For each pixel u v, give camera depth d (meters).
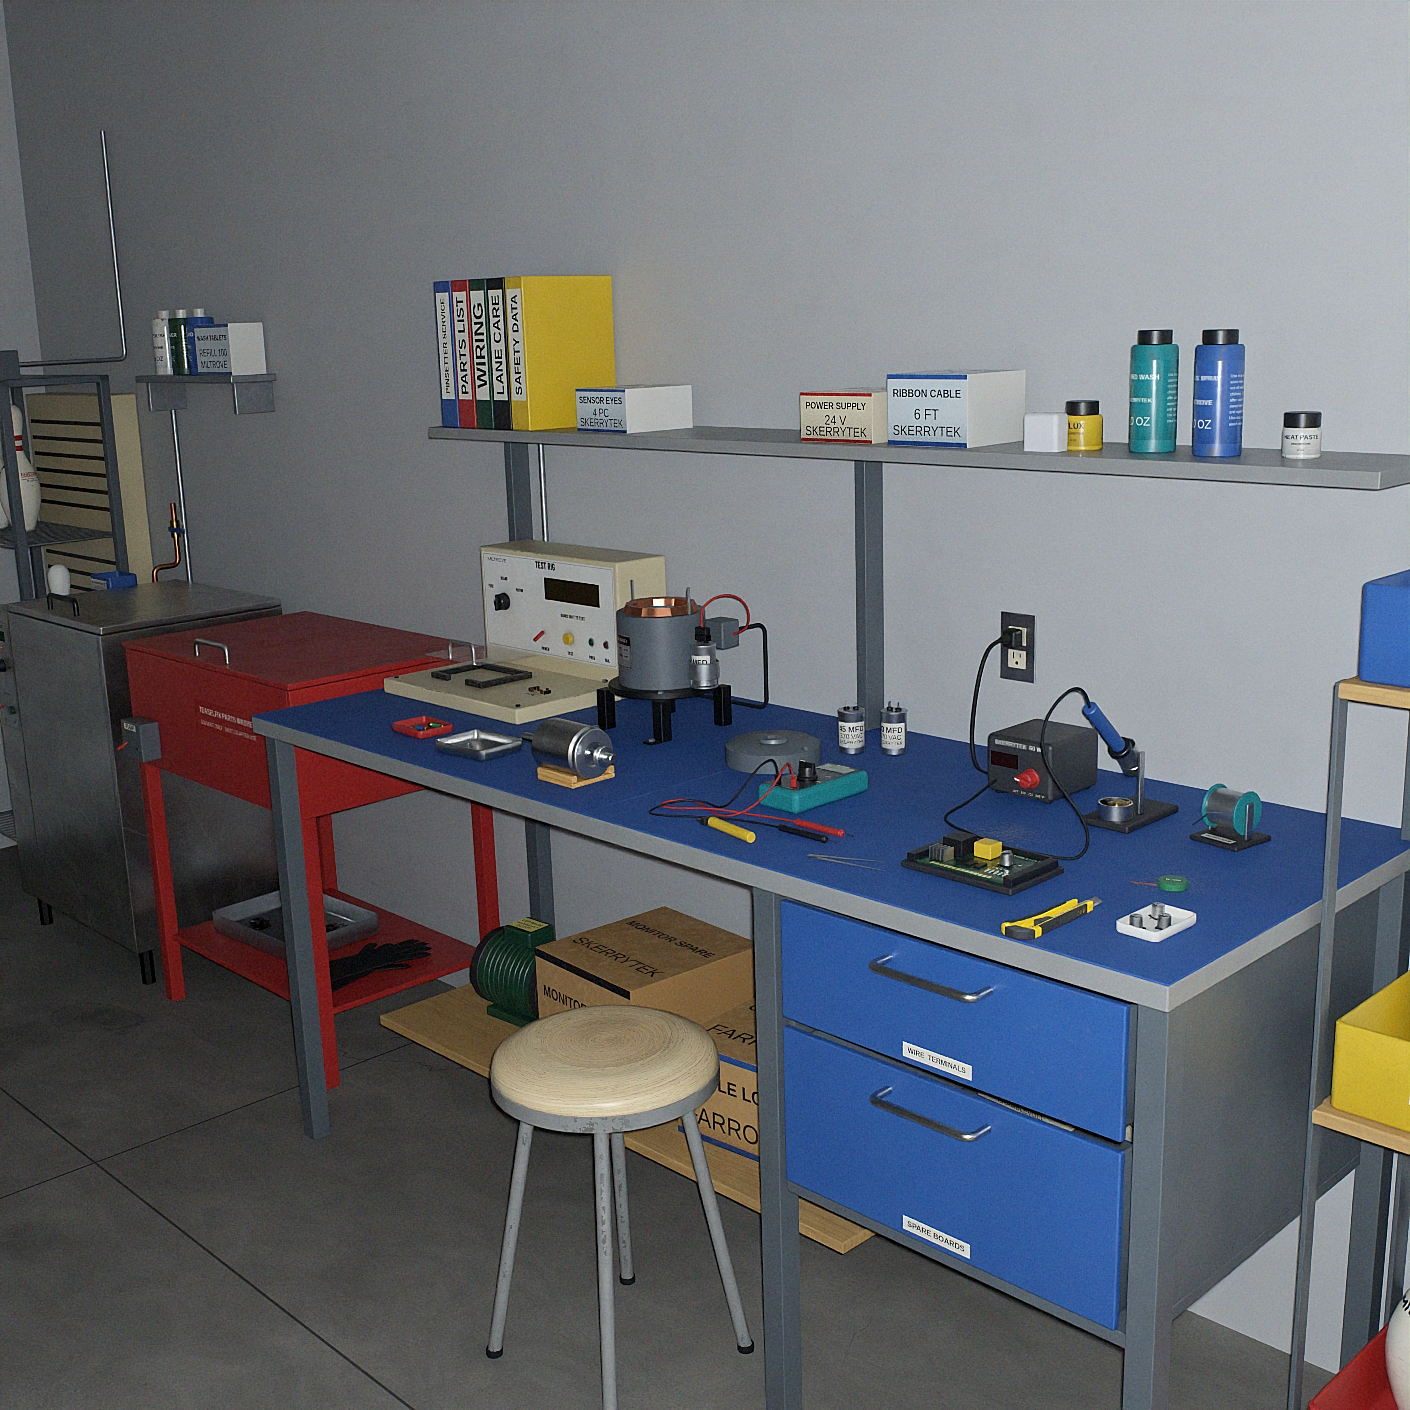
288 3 3.914
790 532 3.060
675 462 3.246
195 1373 2.645
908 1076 2.140
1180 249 2.399
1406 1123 2.034
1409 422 2.207
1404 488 2.229
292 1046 3.856
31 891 4.640
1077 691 2.671
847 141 2.798
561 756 2.646
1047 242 2.557
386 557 4.041
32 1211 3.152
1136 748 2.361
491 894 3.872
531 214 3.419
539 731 2.693
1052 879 2.161
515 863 3.886
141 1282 2.906
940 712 2.883
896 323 2.796
